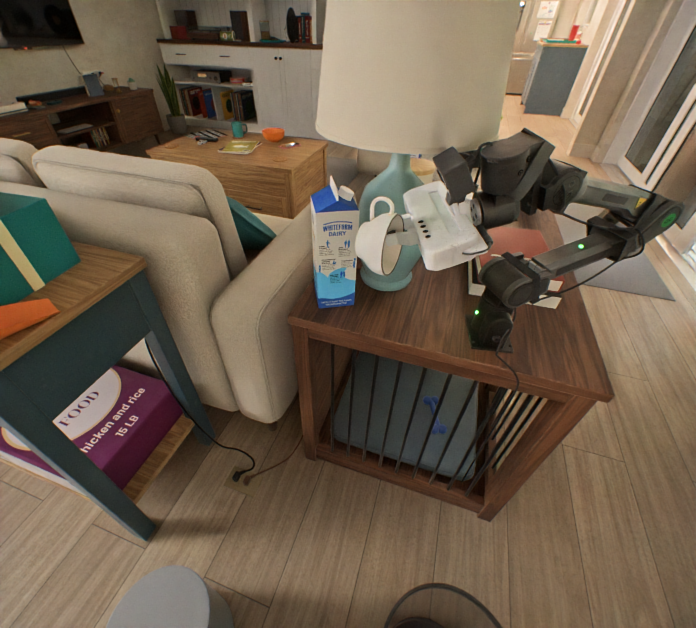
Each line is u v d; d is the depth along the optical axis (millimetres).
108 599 898
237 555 975
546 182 482
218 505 1074
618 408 1362
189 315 892
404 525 1038
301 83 3928
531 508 1079
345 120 525
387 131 500
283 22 3991
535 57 5595
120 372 1089
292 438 1248
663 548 1001
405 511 1067
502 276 609
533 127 4944
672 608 899
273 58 3861
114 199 897
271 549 987
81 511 1056
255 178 2225
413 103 474
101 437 921
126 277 714
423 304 774
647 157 3914
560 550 994
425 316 743
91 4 3386
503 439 800
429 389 1324
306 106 4066
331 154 3846
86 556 969
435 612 812
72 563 956
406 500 1092
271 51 3818
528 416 890
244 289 891
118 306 733
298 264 1016
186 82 4368
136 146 3985
